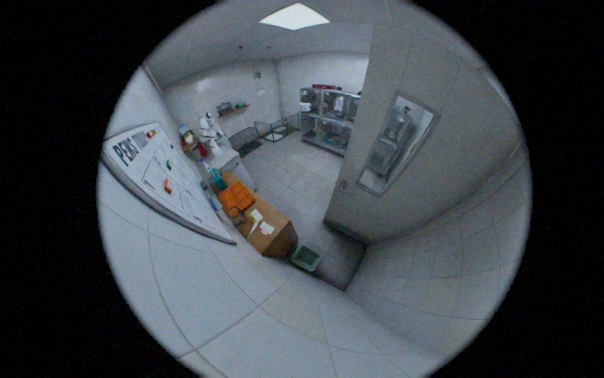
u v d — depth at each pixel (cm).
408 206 62.6
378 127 41.7
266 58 139.4
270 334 8.8
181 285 5.3
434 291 21.6
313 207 186.6
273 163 245.1
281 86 244.3
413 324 16.2
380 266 88.1
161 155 17.3
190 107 98.3
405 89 22.1
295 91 243.3
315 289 61.4
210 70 75.6
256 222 72.2
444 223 40.1
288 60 162.8
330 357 6.1
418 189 49.8
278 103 298.5
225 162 116.4
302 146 288.3
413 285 37.7
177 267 7.1
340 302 54.7
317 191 205.4
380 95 30.0
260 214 76.8
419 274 39.4
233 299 12.4
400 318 25.9
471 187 22.6
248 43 47.3
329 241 155.5
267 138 313.1
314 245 151.4
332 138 275.4
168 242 8.4
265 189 202.7
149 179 8.2
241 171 146.5
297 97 257.9
